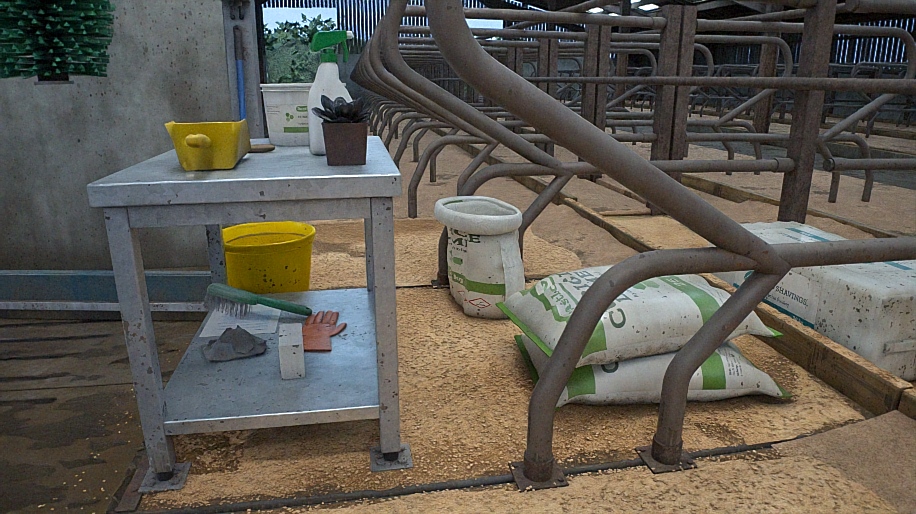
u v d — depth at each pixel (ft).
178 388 3.998
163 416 3.605
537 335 4.695
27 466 4.914
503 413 4.525
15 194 9.574
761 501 3.539
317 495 3.647
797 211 7.935
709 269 3.550
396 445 3.910
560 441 4.195
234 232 6.424
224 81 9.688
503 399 4.752
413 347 5.664
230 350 4.464
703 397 4.570
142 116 9.608
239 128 3.453
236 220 3.316
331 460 3.970
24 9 6.006
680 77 10.202
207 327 5.002
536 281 7.553
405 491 3.718
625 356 4.440
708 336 3.708
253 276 5.820
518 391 4.859
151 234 10.169
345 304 5.540
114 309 8.009
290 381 4.115
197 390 3.977
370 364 4.373
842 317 5.165
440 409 4.611
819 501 3.524
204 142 3.089
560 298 4.810
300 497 3.627
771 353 5.535
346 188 3.326
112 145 9.648
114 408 5.880
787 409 4.564
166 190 3.155
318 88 4.062
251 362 4.388
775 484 3.691
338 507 3.536
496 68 2.987
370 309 5.422
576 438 4.229
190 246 10.348
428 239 9.501
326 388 4.026
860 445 3.988
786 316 5.609
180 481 3.706
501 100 3.059
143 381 3.482
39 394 6.106
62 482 4.740
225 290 5.154
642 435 4.257
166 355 7.061
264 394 3.939
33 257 9.910
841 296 5.169
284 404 3.819
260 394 3.938
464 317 6.396
